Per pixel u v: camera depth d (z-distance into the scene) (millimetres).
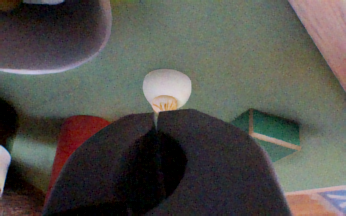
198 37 224
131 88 272
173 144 149
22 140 355
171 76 247
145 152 159
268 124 280
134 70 254
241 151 133
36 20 202
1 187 283
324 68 239
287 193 419
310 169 362
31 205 382
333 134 305
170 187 165
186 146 140
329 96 263
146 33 224
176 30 220
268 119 281
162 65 248
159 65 248
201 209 110
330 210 2274
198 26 216
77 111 304
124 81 266
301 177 379
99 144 149
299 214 2379
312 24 182
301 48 225
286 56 232
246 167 124
